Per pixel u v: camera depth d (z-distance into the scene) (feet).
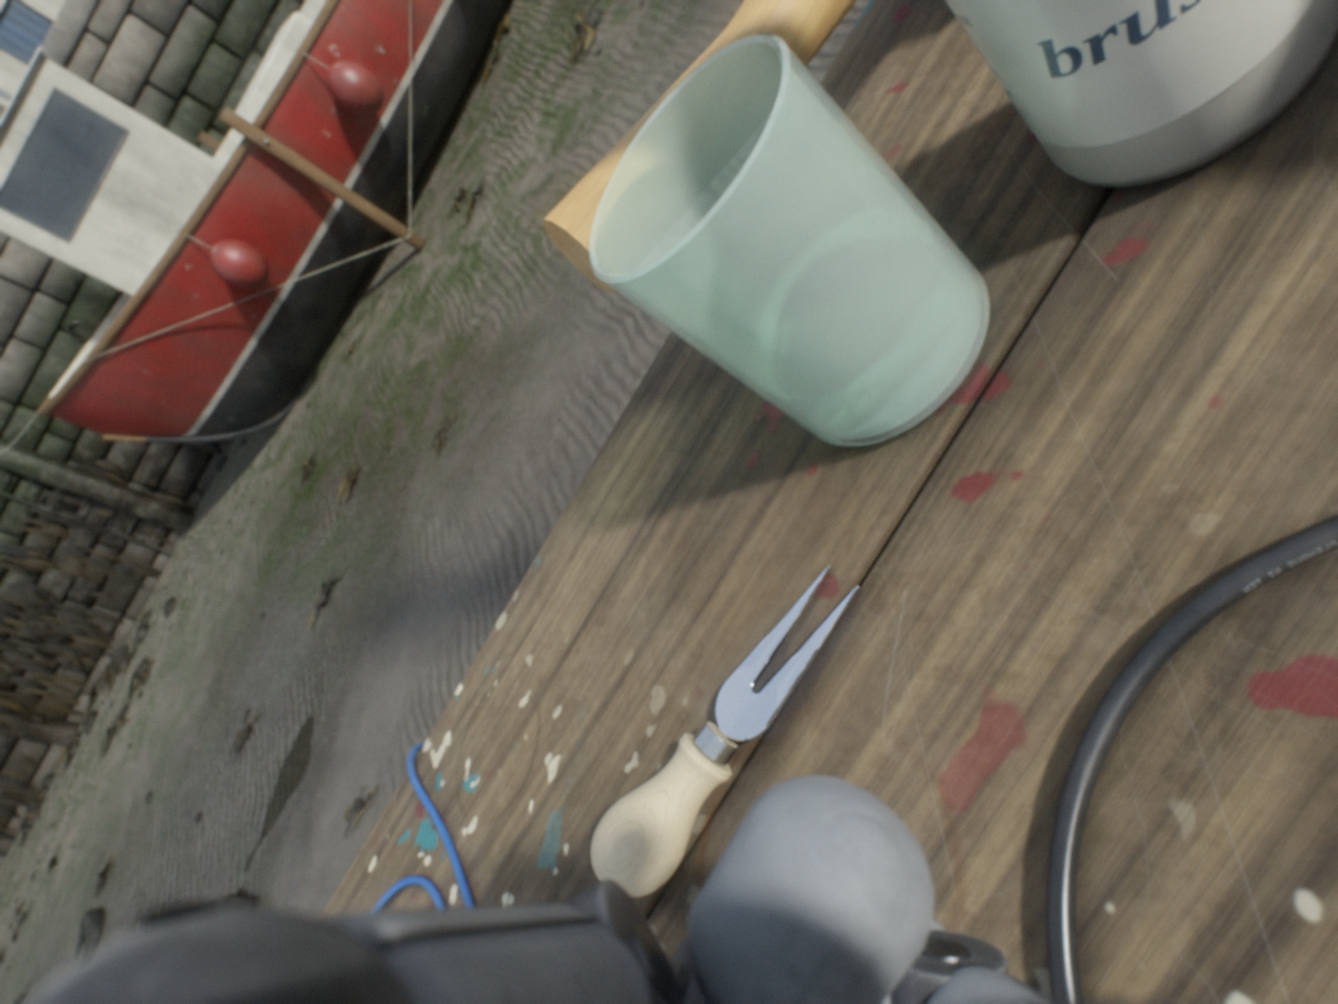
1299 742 0.523
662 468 1.230
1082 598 0.667
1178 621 0.586
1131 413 0.701
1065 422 0.746
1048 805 0.622
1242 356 0.650
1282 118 0.707
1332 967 0.470
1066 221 0.840
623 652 1.113
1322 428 0.586
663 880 0.839
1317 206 0.654
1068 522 0.703
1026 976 0.585
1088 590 0.666
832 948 0.224
